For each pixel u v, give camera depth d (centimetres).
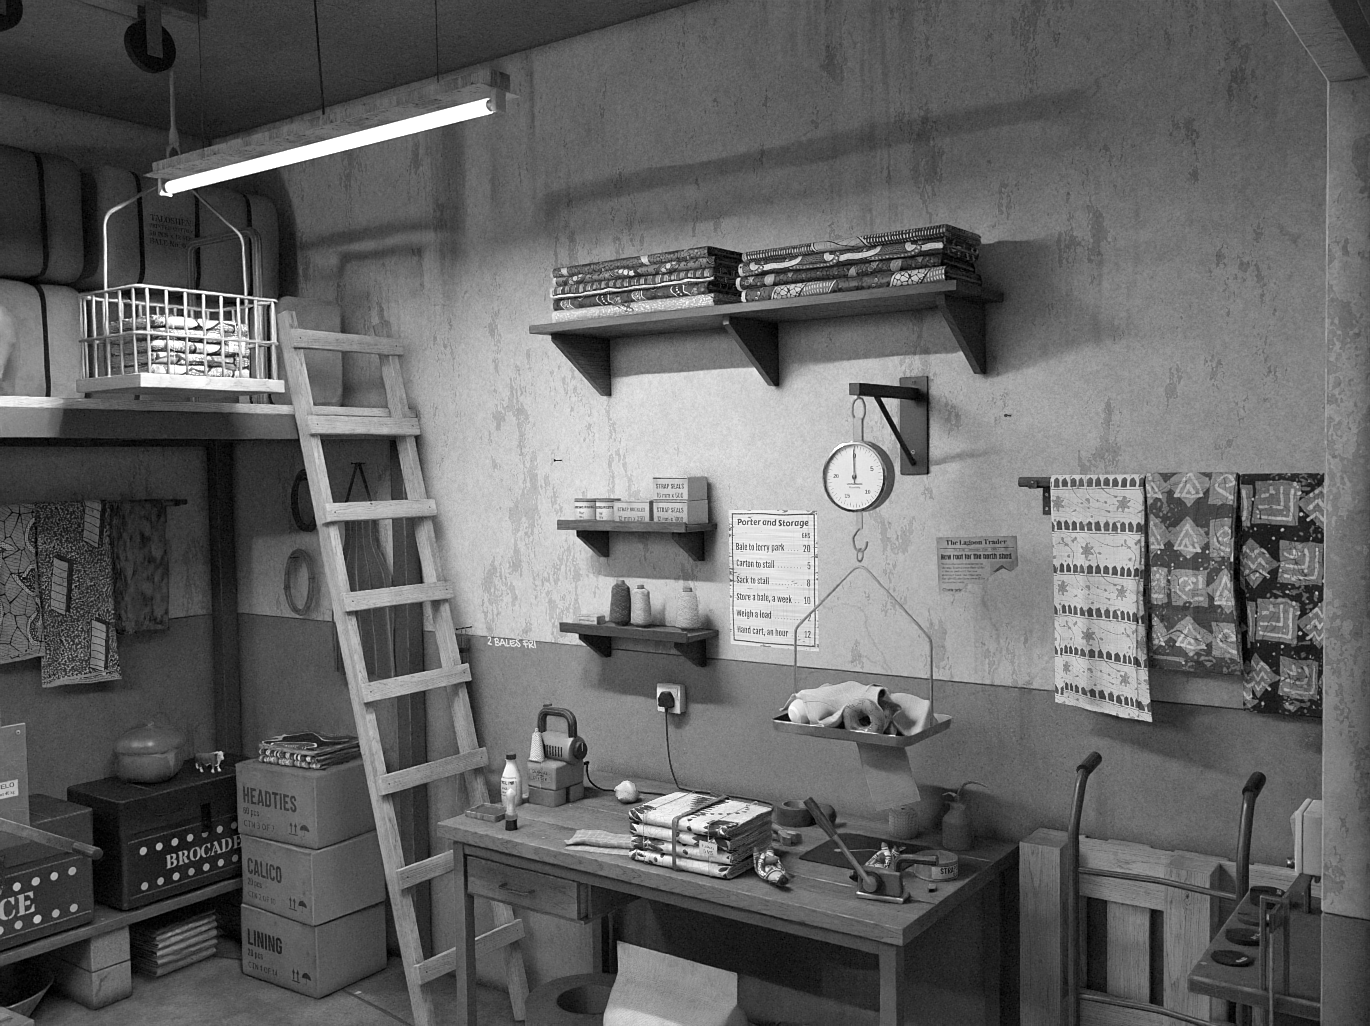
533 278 405.7
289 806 432.3
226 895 485.9
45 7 358.5
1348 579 154.3
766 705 360.3
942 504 324.9
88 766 467.6
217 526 502.9
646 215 377.3
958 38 316.1
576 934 408.7
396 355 429.4
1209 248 283.2
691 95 365.4
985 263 314.8
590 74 387.5
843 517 342.4
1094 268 298.7
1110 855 298.2
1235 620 273.1
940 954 331.6
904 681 333.9
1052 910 297.1
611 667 394.2
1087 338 300.6
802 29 342.5
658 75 372.1
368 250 452.7
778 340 351.9
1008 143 309.7
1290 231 273.2
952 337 321.0
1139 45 290.1
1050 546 308.5
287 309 427.5
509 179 409.9
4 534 431.0
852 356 338.3
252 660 506.7
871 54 330.6
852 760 344.5
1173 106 286.3
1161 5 286.8
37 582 440.0
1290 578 267.0
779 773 358.8
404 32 384.3
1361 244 151.6
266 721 503.1
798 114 344.5
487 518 423.5
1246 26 276.4
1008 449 313.6
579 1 361.1
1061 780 309.7
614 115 382.7
